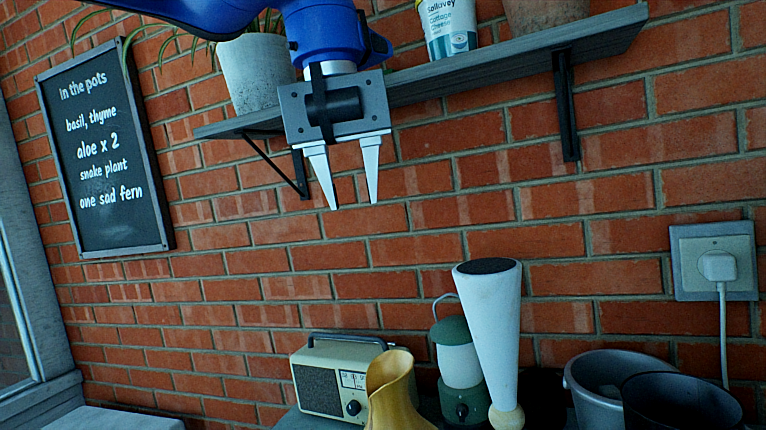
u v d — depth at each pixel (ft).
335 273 2.822
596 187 2.061
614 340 2.151
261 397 3.332
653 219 1.982
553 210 2.163
